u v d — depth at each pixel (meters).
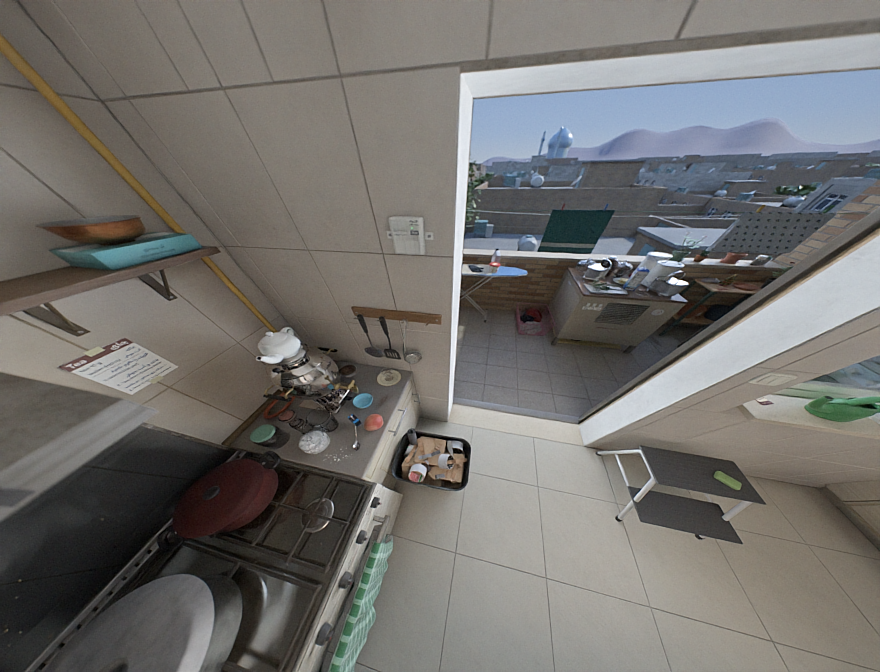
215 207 0.657
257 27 0.370
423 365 1.154
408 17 0.334
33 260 0.458
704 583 1.085
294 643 0.544
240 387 0.922
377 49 0.364
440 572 1.129
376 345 1.089
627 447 1.484
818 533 1.225
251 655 0.532
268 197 0.600
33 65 0.424
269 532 0.713
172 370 0.702
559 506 1.341
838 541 1.198
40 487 0.240
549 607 1.034
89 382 0.553
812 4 0.271
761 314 0.740
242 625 0.567
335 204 0.579
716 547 1.187
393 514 1.188
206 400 0.810
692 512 1.140
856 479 1.207
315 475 0.821
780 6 0.275
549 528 1.260
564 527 1.263
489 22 0.325
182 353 0.719
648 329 2.120
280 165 0.531
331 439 0.915
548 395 1.996
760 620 0.996
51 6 0.398
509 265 2.653
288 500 0.782
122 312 0.583
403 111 0.416
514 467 1.520
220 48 0.398
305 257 0.739
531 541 1.218
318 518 0.720
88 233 0.439
